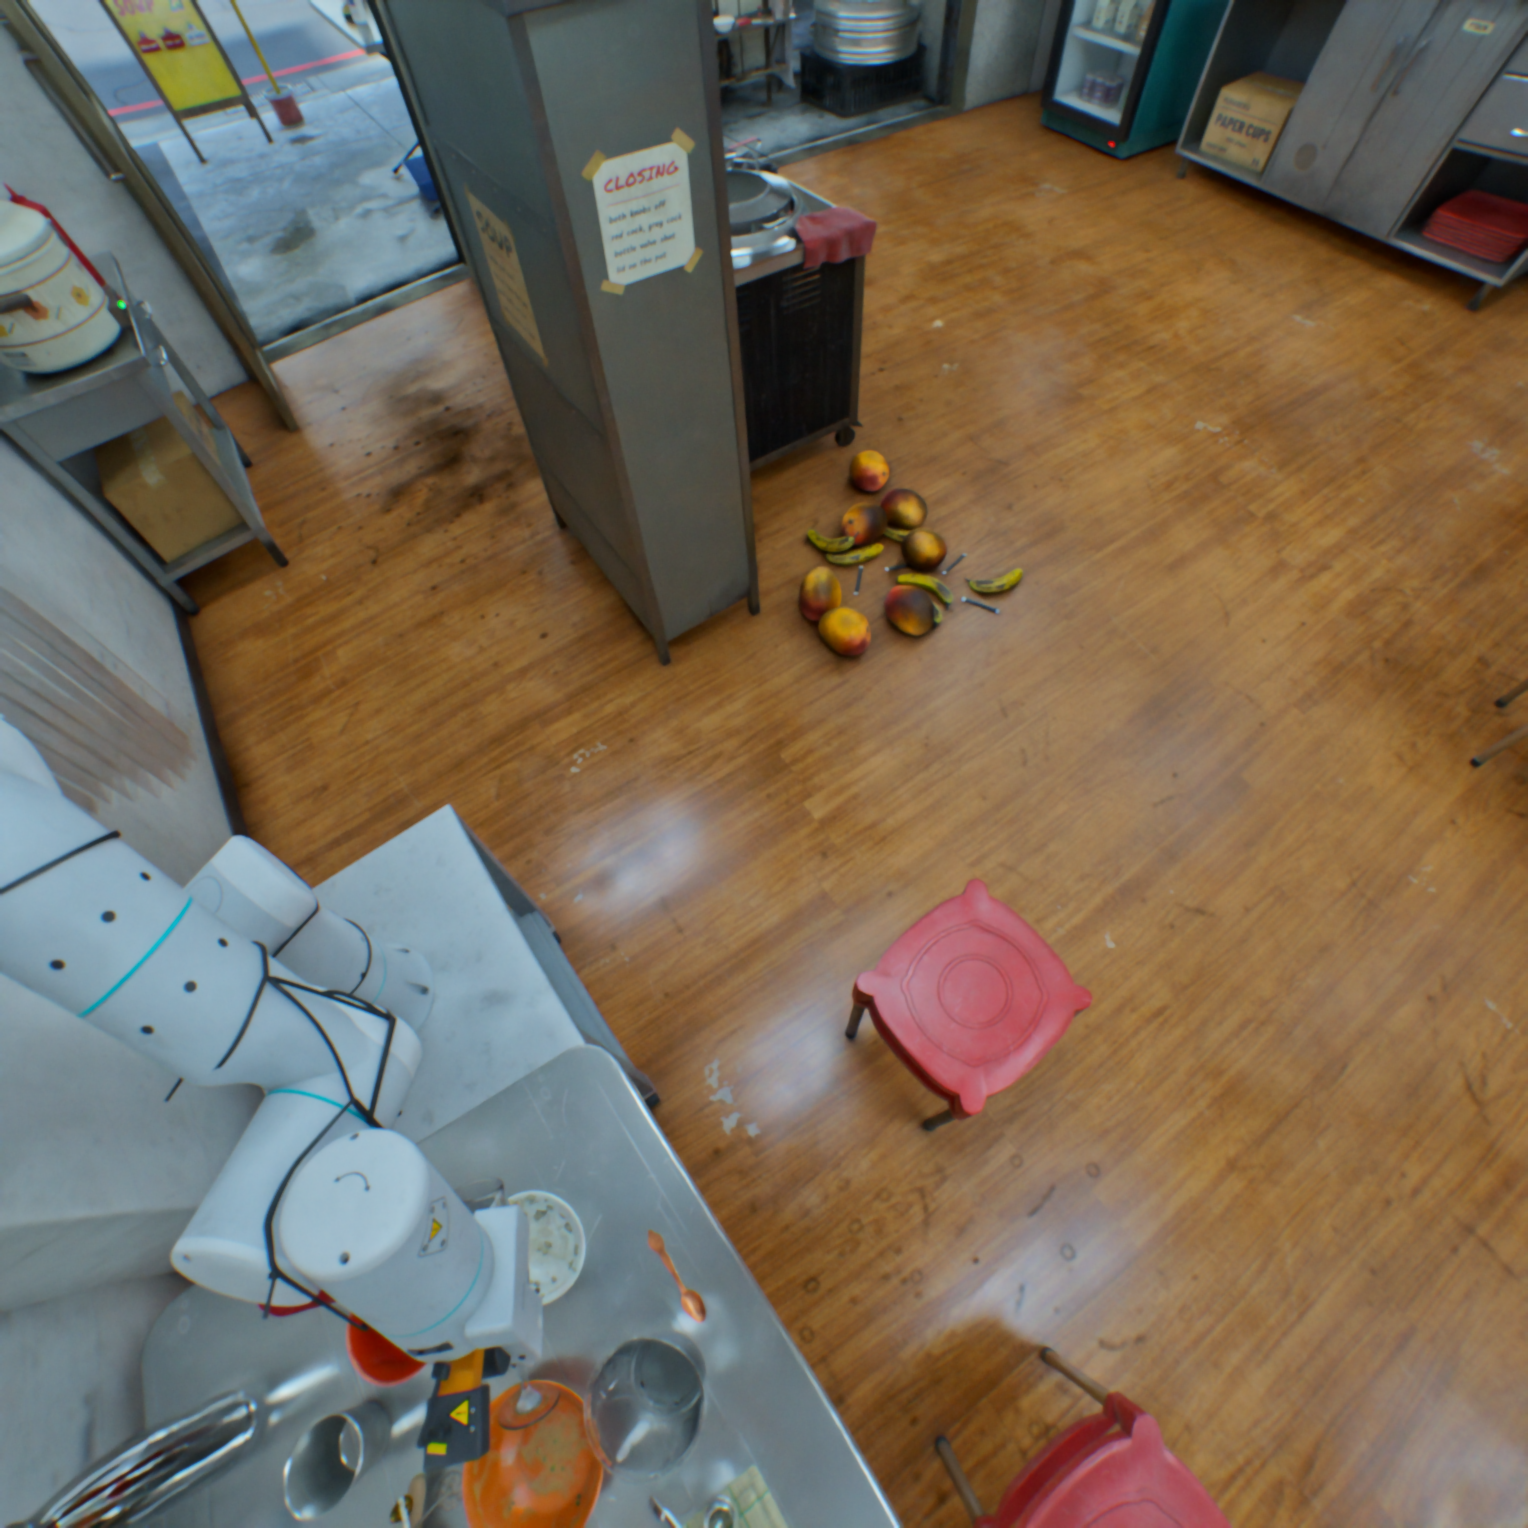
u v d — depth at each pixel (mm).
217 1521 734
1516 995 1605
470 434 2774
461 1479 735
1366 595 2219
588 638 2252
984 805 1931
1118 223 3440
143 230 2548
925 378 2811
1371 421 2642
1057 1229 1441
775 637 2221
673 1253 844
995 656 2156
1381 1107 1507
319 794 2031
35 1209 662
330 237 3761
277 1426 766
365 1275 431
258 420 2937
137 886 484
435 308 3278
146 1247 831
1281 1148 1483
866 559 2330
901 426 2670
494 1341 519
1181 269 3211
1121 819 1891
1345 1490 1220
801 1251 1450
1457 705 2004
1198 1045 1604
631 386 1468
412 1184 464
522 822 1965
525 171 1148
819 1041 1665
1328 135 3046
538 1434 748
